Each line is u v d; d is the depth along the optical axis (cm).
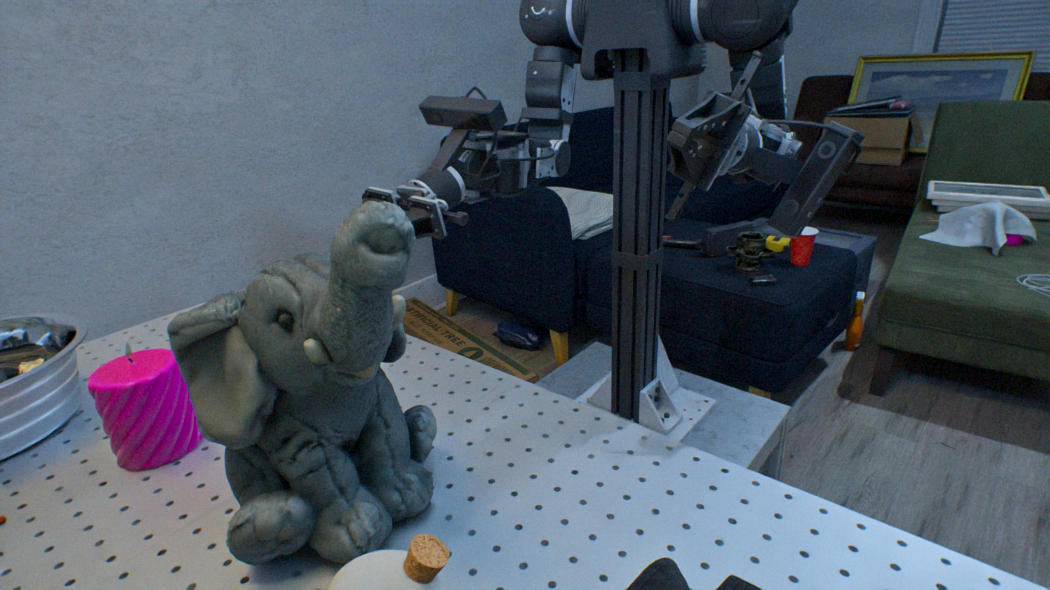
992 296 168.0
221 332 41.5
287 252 212.2
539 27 89.1
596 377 123.4
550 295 206.7
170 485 51.5
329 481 42.0
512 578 40.8
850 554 41.4
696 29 76.1
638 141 88.4
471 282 238.8
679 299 183.0
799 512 45.1
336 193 222.2
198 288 191.3
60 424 59.8
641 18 78.1
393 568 32.5
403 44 230.8
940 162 260.7
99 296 170.9
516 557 42.4
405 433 47.0
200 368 42.6
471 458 52.7
